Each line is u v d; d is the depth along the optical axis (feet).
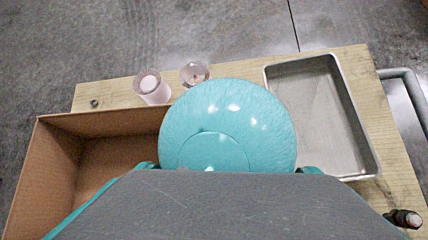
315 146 1.337
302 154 1.333
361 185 1.236
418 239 1.112
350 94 1.306
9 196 4.309
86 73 5.099
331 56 1.429
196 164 0.311
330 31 4.442
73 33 5.648
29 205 1.175
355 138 1.301
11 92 5.274
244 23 4.864
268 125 0.321
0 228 4.107
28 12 6.258
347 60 1.514
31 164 1.202
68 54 5.412
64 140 1.426
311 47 4.384
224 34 4.845
